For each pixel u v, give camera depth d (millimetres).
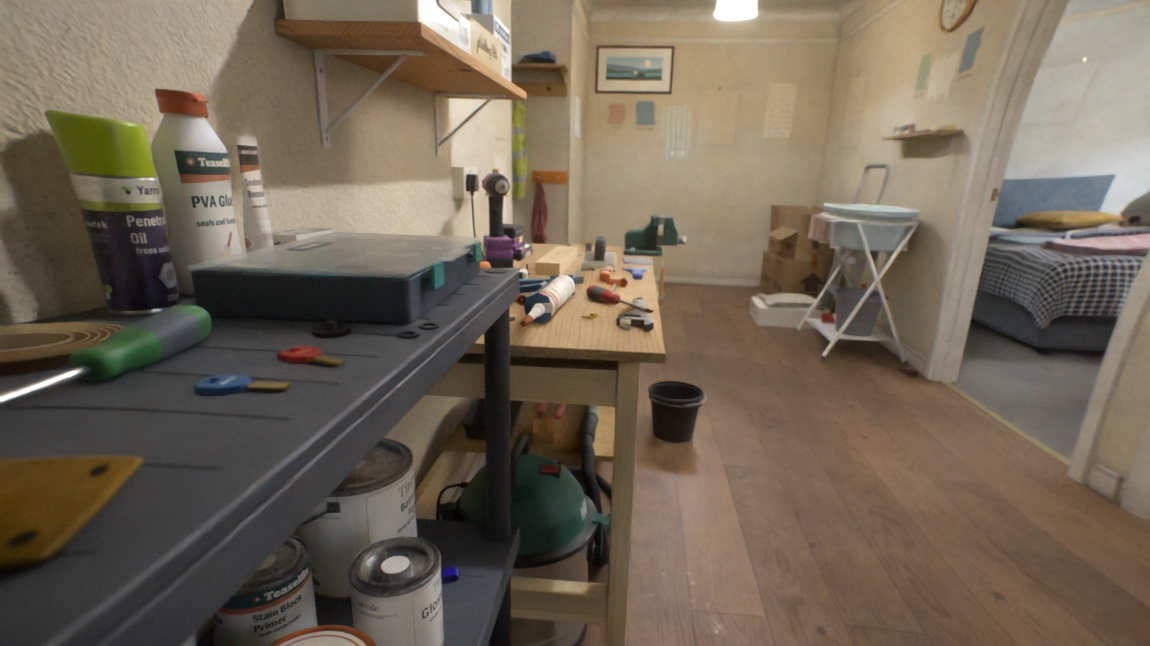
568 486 1264
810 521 1937
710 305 4997
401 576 673
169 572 222
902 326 3696
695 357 3594
